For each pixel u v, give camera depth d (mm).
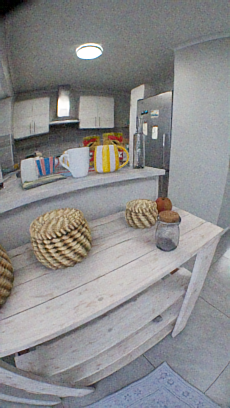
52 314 184
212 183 1441
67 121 1925
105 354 444
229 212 1737
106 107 2361
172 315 632
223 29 426
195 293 557
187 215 528
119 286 257
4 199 286
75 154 398
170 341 747
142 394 447
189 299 537
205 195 1555
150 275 285
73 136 2477
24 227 327
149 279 276
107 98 2260
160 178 2020
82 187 395
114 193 501
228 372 528
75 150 391
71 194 398
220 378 504
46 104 1584
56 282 244
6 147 1315
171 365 610
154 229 436
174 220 315
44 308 190
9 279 197
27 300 192
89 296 230
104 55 1029
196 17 343
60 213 302
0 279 163
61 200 383
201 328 818
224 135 1146
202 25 445
